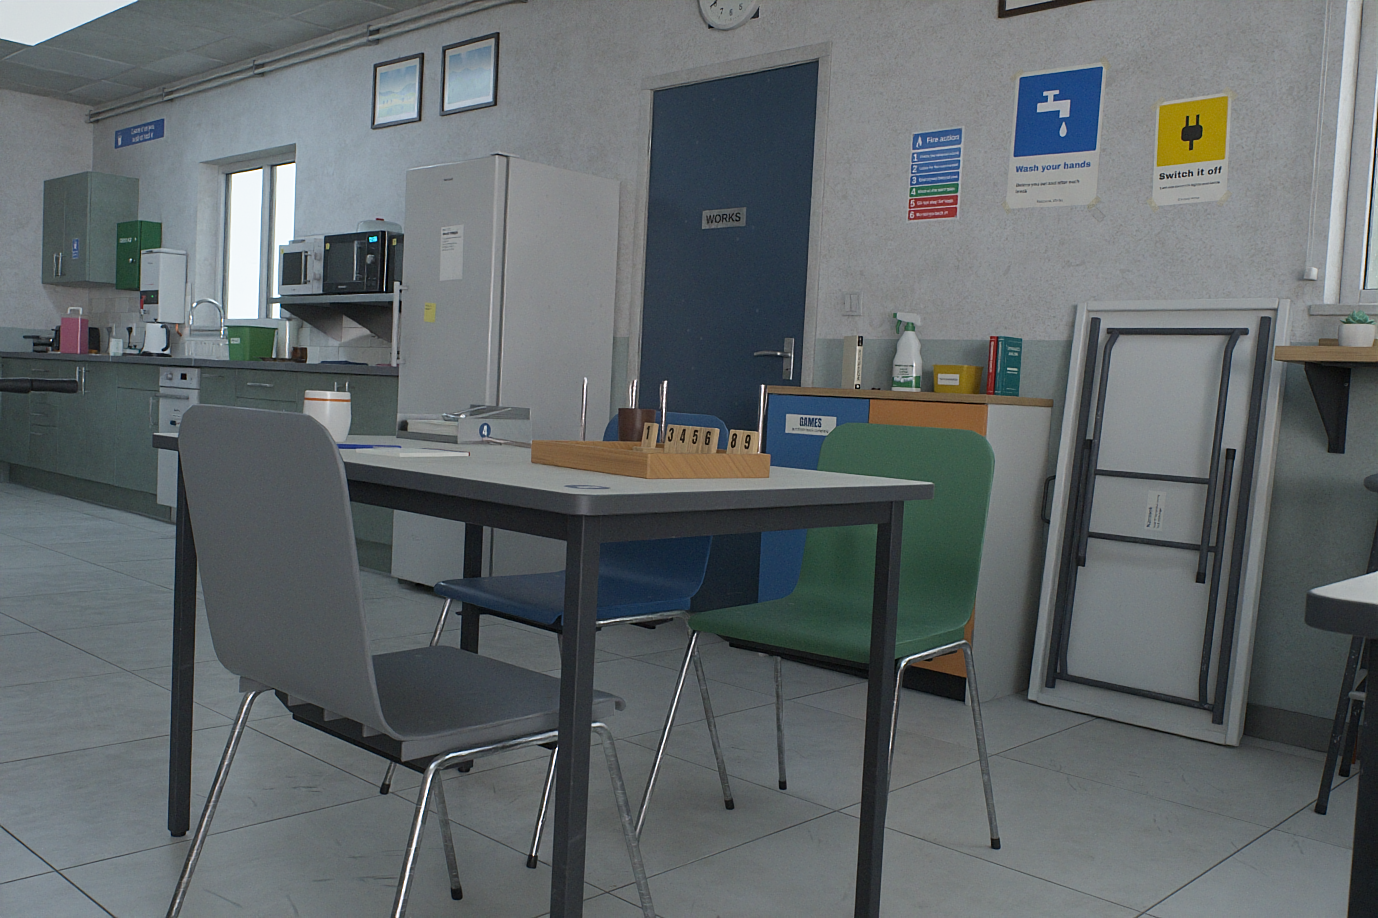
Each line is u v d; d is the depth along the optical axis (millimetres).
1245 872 2359
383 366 5204
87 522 6658
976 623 3550
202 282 7797
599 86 5183
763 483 1731
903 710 3473
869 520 1883
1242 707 3240
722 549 4725
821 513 1795
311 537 1407
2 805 2381
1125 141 3623
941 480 2466
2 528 6259
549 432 4890
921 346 4107
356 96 6472
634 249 5024
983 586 3564
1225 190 3426
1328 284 3274
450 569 4818
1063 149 3756
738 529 1667
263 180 7411
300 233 6874
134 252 8005
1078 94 3721
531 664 3809
